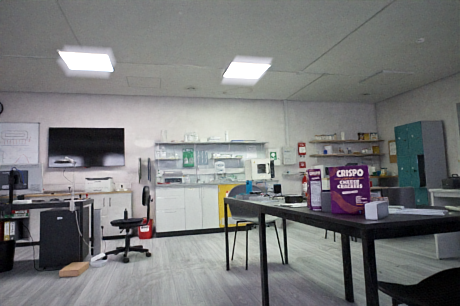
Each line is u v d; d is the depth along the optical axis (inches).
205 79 199.63
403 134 222.59
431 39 152.73
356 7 121.31
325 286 99.52
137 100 227.75
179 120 234.05
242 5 116.99
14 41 138.73
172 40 143.48
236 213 137.88
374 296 40.58
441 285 45.93
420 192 209.18
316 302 86.98
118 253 156.41
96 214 157.26
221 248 161.92
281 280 107.05
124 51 153.35
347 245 87.04
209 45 150.18
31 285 111.84
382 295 90.28
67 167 211.82
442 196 123.98
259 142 239.55
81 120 216.91
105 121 220.80
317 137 254.44
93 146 213.99
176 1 112.83
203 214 207.53
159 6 115.61
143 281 111.63
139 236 198.57
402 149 223.69
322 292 94.40
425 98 227.92
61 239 134.80
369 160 272.41
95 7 114.71
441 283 46.63
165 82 202.60
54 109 213.28
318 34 142.93
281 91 233.30
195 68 179.75
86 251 150.64
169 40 143.37
